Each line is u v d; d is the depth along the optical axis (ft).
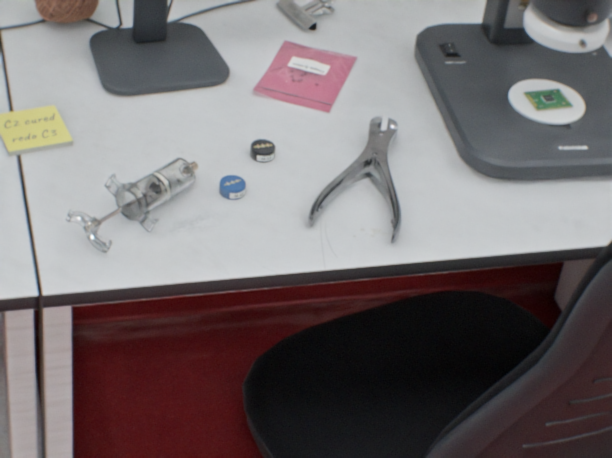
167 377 7.893
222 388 7.870
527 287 8.814
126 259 4.873
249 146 5.463
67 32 5.977
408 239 5.114
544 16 5.432
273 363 5.898
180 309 8.291
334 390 5.805
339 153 5.487
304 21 6.176
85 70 5.764
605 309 4.032
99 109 5.557
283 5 6.278
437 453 4.563
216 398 7.805
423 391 5.849
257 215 5.135
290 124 5.607
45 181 5.166
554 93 5.756
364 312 6.210
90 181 5.193
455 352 6.054
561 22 5.385
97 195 5.133
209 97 5.699
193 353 8.063
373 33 6.219
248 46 6.032
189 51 5.881
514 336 6.175
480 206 5.311
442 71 5.832
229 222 5.087
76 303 4.752
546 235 5.214
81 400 7.691
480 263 5.103
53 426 5.246
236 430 7.635
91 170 5.245
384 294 8.614
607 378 4.302
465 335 6.146
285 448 5.556
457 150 5.583
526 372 4.343
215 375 7.943
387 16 6.348
